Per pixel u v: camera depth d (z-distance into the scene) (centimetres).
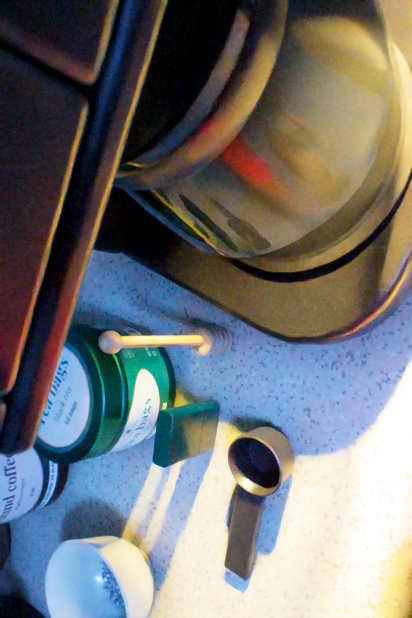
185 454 31.1
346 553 29.6
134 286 37.6
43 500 41.5
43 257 7.3
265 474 31.8
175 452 30.0
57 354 8.5
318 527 30.4
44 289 7.8
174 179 15.1
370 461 28.4
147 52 7.1
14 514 39.7
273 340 31.4
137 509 38.7
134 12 6.6
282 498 31.7
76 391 30.5
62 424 31.4
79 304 41.0
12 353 7.7
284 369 31.1
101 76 6.9
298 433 30.8
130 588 32.9
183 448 30.7
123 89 7.0
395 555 28.0
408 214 22.6
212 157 14.7
